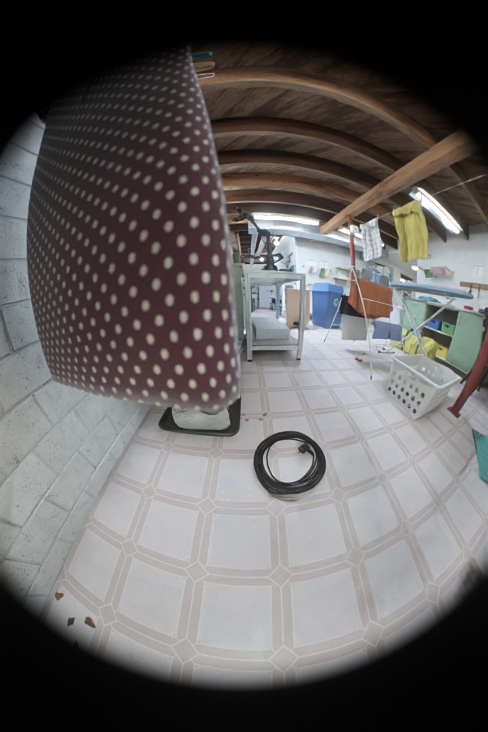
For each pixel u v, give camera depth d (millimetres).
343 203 1131
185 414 624
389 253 1782
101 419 405
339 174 531
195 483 408
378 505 216
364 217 1168
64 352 135
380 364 1108
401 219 460
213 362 139
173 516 284
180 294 109
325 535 202
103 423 409
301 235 2194
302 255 2784
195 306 115
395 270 2426
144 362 136
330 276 2933
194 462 490
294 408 748
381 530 140
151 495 336
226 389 156
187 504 332
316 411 706
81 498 190
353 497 281
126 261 92
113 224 72
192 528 258
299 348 1221
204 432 589
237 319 1482
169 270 99
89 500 215
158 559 145
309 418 670
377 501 230
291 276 969
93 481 270
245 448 553
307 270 2943
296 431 596
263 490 384
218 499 358
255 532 253
